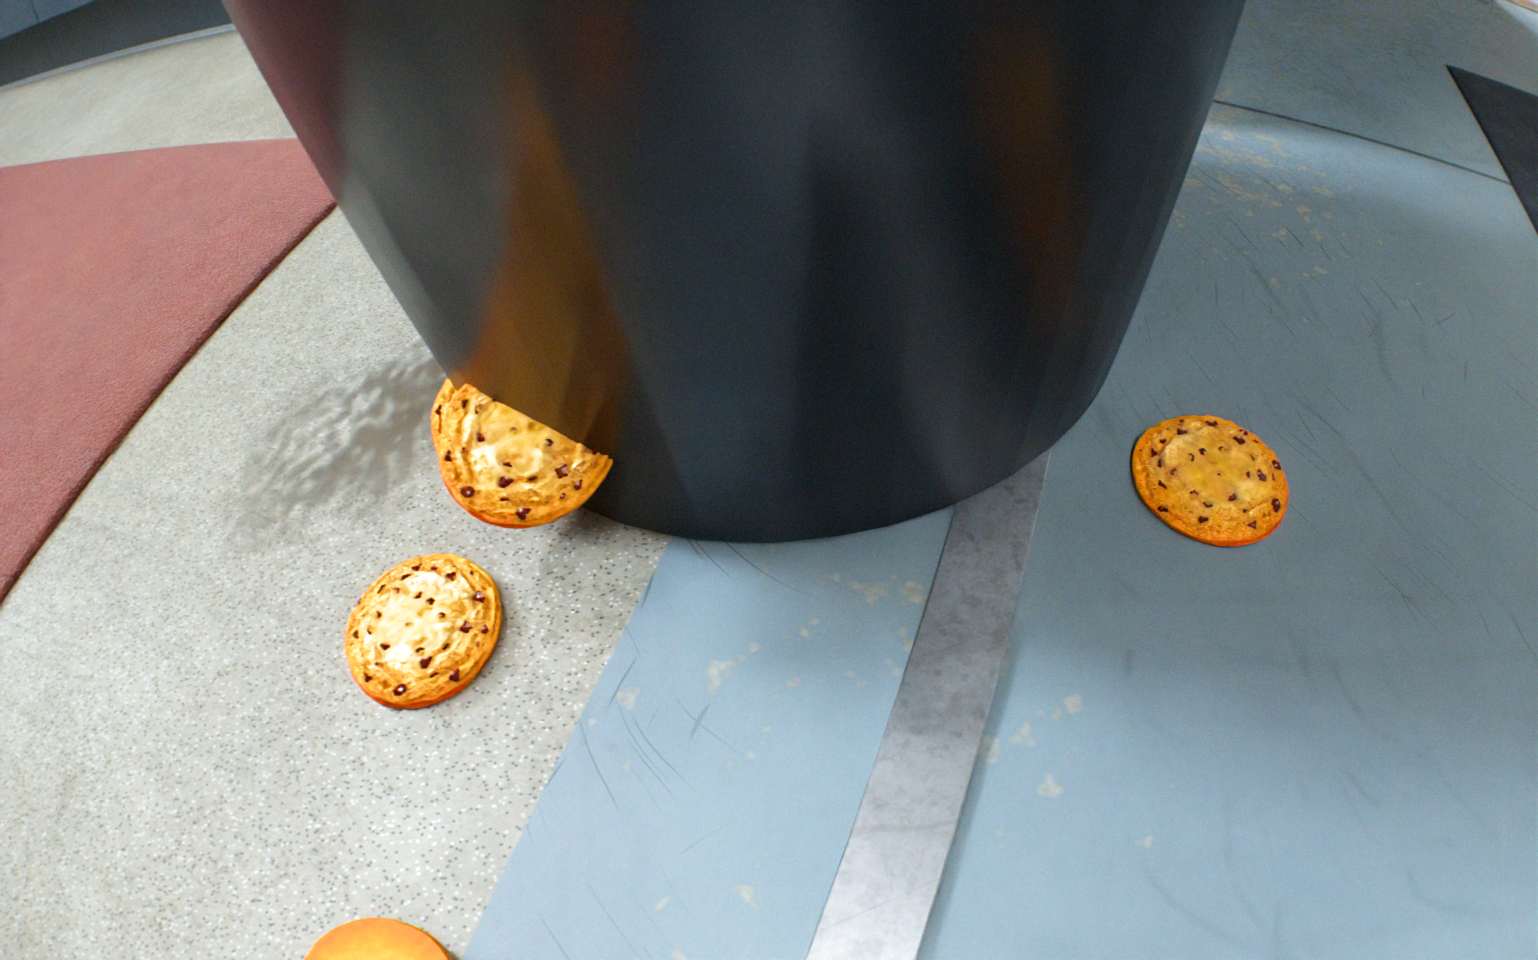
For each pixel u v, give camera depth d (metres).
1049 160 0.298
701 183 0.276
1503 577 0.409
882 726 0.397
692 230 0.292
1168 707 0.389
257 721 0.412
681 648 0.429
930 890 0.344
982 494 0.472
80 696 0.423
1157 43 0.279
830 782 0.382
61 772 0.390
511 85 0.248
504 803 0.382
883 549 0.458
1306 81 0.789
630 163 0.270
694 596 0.448
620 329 0.337
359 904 0.351
